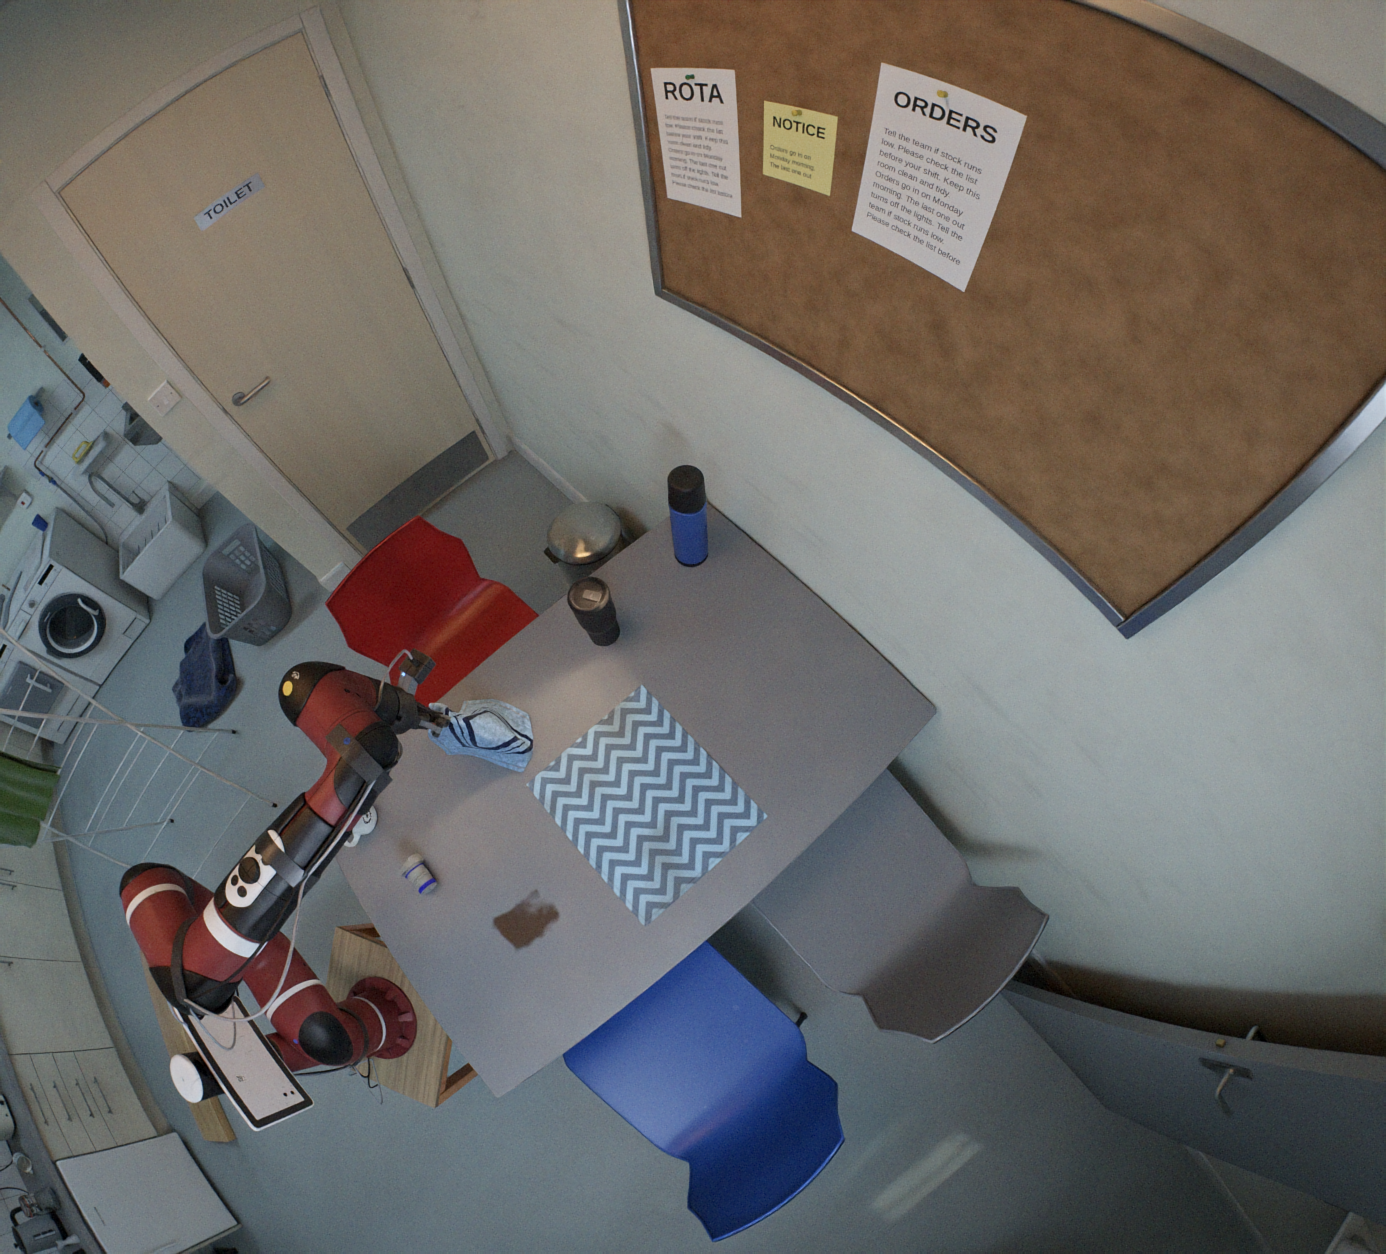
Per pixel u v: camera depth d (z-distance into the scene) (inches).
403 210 45.23
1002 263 13.57
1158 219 7.48
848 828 48.23
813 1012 57.68
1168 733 21.31
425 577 53.67
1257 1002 20.37
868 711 40.85
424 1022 40.04
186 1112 52.18
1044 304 13.53
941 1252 41.94
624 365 42.20
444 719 33.30
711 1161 35.78
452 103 25.33
